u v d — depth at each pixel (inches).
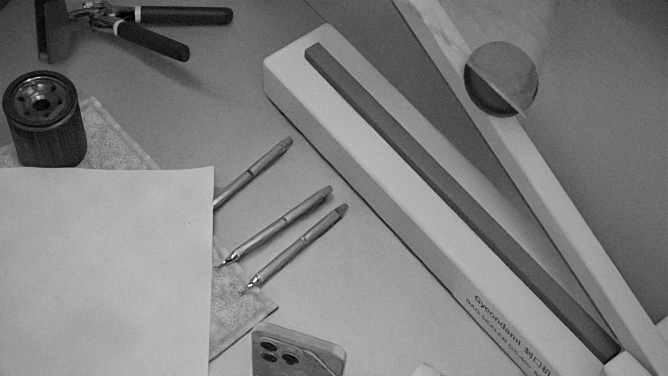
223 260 45.34
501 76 37.18
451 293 45.15
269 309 44.34
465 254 43.22
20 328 43.54
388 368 43.46
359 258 45.79
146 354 43.19
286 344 37.54
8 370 42.67
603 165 43.22
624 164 42.16
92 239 45.58
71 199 46.46
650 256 43.82
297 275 45.31
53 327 43.61
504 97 37.13
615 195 43.59
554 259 43.25
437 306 44.84
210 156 47.97
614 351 40.82
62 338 43.40
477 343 44.11
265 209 46.77
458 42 38.82
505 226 43.90
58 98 45.21
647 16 37.19
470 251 43.30
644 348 38.38
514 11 42.68
